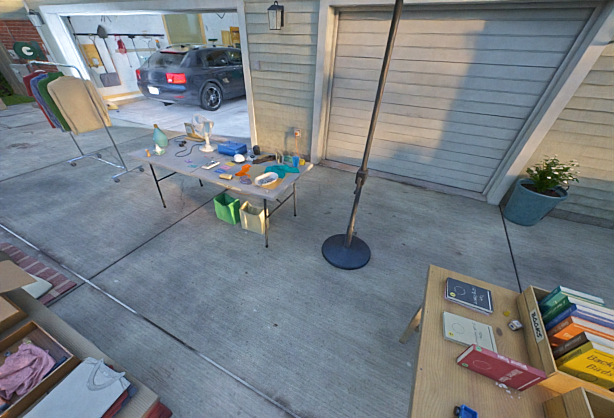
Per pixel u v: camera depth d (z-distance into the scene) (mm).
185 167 2338
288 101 3705
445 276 1325
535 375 821
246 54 3553
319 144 3902
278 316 1876
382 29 2891
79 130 3172
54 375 1125
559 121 2494
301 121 3803
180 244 2493
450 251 2478
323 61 3141
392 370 1586
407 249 2491
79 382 1070
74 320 1822
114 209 2962
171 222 2779
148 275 2170
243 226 2686
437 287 1265
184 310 1903
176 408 1407
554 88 2470
